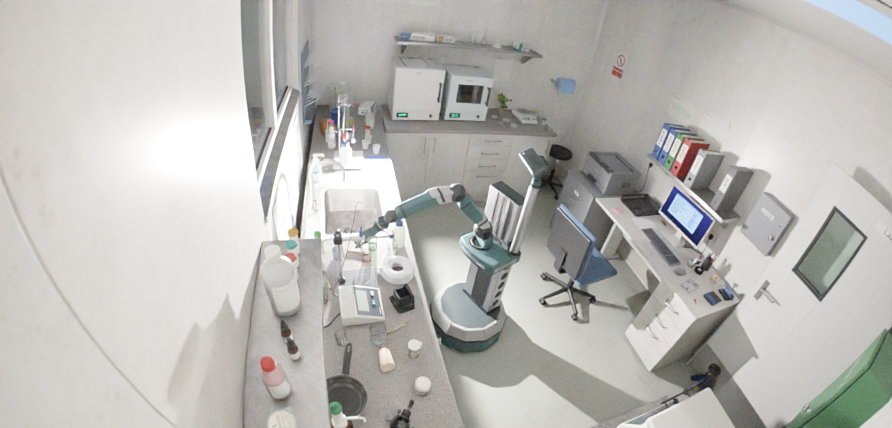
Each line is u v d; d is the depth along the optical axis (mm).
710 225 2490
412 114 3382
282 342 912
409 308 1694
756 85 2125
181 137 542
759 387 1970
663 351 2440
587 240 2432
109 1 254
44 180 192
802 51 1685
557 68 4005
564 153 4237
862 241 1309
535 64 3907
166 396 394
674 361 2706
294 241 1099
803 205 1856
